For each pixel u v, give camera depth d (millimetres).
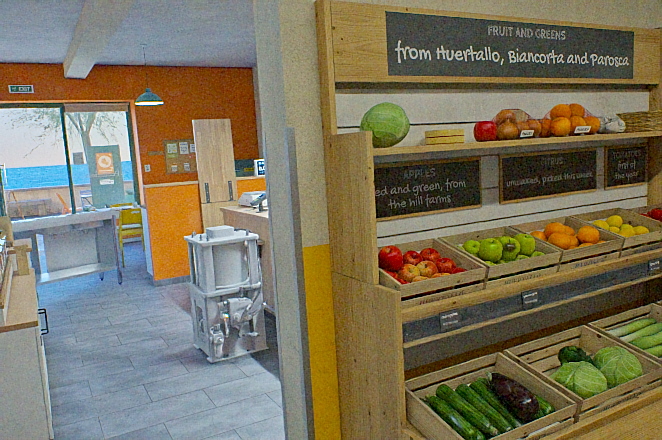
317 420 1821
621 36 2313
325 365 1818
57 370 3826
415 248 1830
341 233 1698
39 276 6010
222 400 3204
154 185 6037
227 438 2771
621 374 1671
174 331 4532
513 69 2025
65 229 5937
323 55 1667
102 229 6473
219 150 6339
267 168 1844
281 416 2968
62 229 5913
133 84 9502
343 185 1653
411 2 1858
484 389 1625
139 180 9948
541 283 1794
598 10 2327
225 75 10278
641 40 2382
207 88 10134
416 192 1904
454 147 1677
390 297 1499
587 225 2095
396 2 1829
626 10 2418
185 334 4439
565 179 2276
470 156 2048
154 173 9805
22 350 2580
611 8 2367
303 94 1693
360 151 1547
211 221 6338
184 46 8146
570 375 1620
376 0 1791
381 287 1542
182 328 4599
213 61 9591
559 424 1510
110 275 6921
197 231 6328
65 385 3558
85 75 8782
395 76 1774
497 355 1761
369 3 1779
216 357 3822
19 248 3677
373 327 1596
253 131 10643
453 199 1989
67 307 5496
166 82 9769
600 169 2395
